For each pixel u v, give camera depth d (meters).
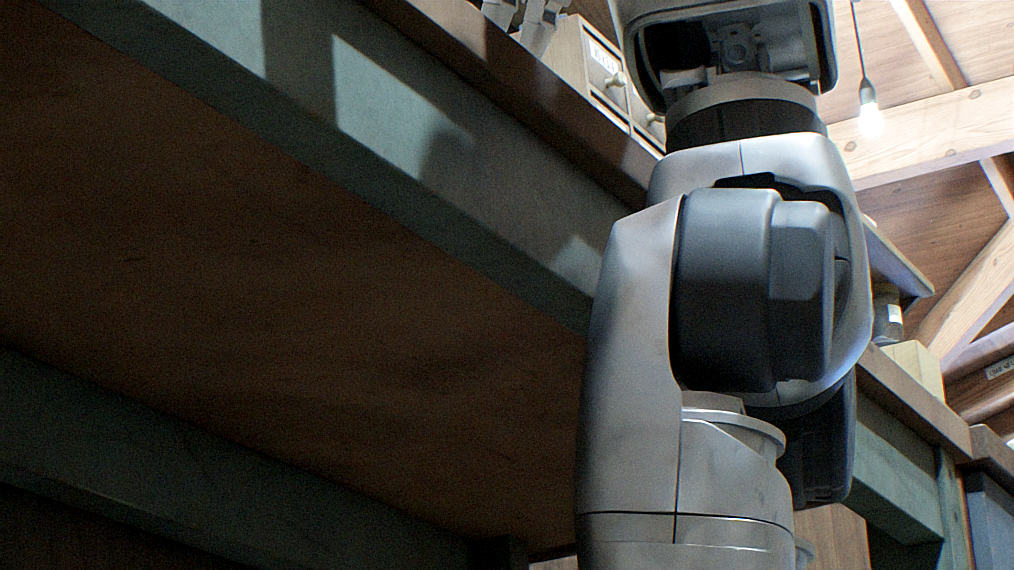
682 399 1.053
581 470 1.059
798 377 1.072
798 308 1.043
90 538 1.814
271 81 1.080
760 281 1.045
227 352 1.698
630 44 1.226
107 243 1.488
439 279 1.571
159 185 1.403
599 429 1.054
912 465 1.925
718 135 1.198
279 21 1.100
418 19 1.205
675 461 1.035
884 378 1.838
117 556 1.840
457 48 1.239
